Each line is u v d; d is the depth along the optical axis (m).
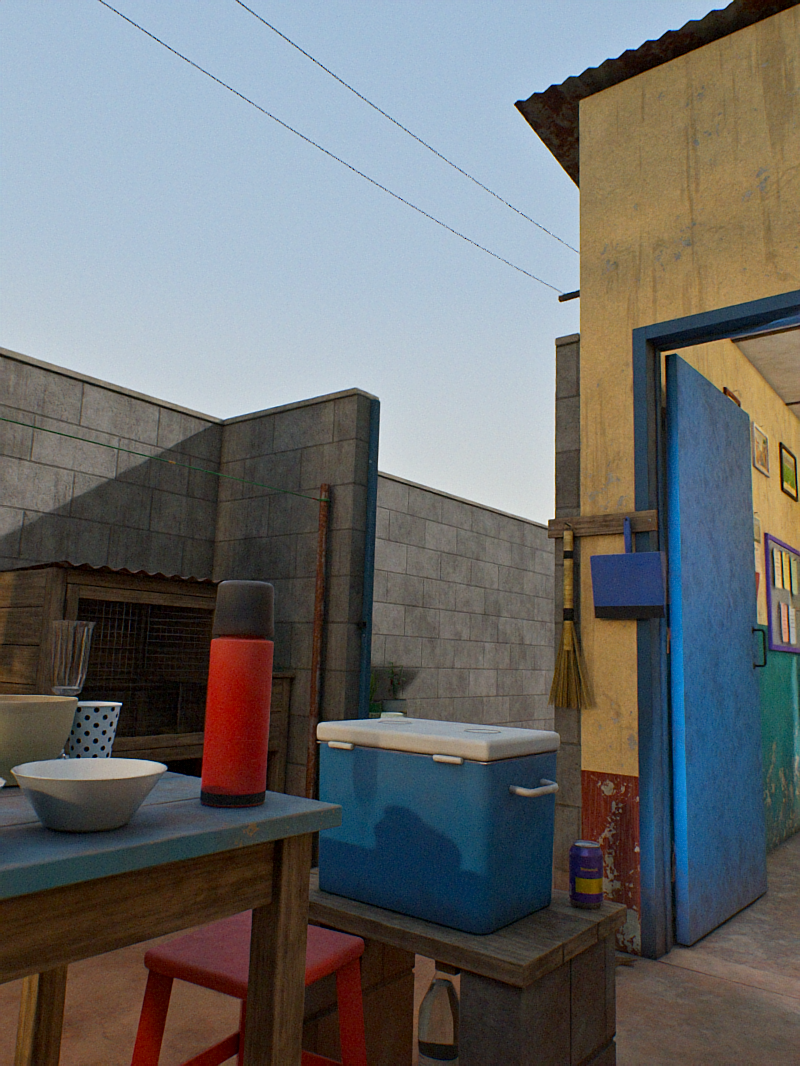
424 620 5.498
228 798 0.901
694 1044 1.909
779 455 4.777
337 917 1.463
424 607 5.508
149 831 0.774
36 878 0.650
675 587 2.743
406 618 5.336
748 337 4.014
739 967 2.412
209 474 4.091
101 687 3.291
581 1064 1.379
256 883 0.880
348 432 3.604
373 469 3.609
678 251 2.738
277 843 0.904
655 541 2.700
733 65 2.711
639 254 2.828
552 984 1.313
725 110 2.706
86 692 3.431
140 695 3.605
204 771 0.922
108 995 2.085
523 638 6.590
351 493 3.537
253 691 0.927
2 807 0.863
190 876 0.812
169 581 3.110
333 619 3.494
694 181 2.738
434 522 5.678
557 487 2.898
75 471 3.499
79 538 3.492
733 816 2.963
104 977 2.197
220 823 0.821
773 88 2.613
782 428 4.907
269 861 0.897
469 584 5.989
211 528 4.077
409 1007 1.767
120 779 0.743
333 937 1.319
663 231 2.783
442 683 5.616
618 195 2.916
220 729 0.915
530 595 6.738
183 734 3.107
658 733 2.595
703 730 2.788
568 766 2.716
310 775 3.358
